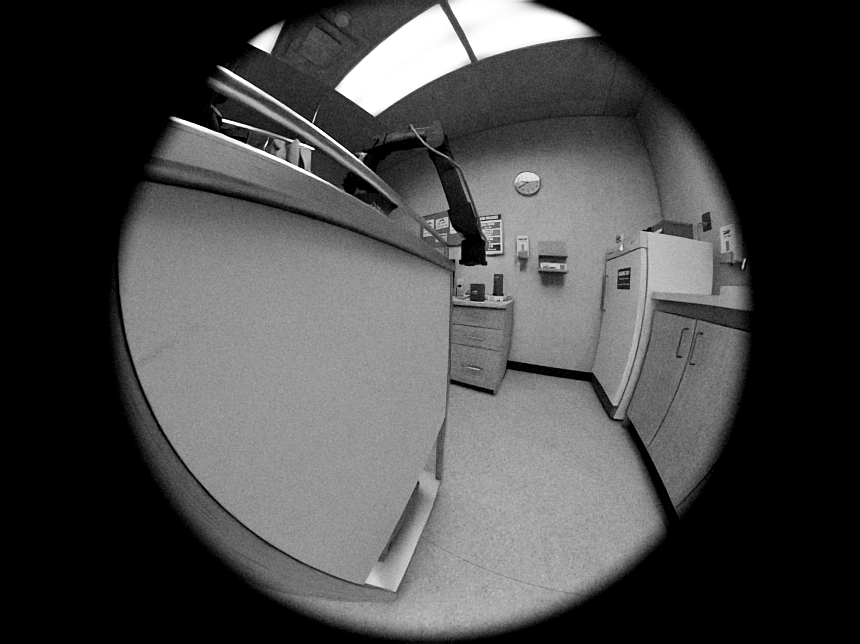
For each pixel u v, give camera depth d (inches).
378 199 11.01
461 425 38.34
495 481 22.33
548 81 22.51
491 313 47.00
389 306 5.80
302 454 2.42
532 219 54.69
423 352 9.33
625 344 28.33
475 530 14.06
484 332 48.82
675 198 17.10
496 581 6.40
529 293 60.14
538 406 42.15
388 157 77.83
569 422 33.10
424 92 36.52
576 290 50.18
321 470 2.77
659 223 18.60
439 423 14.62
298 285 2.62
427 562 9.77
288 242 2.30
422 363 9.27
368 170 4.01
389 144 16.31
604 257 42.42
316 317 3.07
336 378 3.60
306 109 33.68
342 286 3.71
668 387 13.62
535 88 27.17
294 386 2.54
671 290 18.05
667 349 15.79
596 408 34.99
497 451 29.29
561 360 55.71
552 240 52.21
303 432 2.57
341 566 2.07
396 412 6.53
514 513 15.65
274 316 2.21
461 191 14.37
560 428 31.99
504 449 29.54
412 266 7.34
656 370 18.02
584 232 44.98
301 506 1.97
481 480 22.97
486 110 43.31
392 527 5.68
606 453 20.43
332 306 3.47
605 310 42.32
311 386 2.92
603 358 39.96
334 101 34.40
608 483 14.25
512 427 35.79
